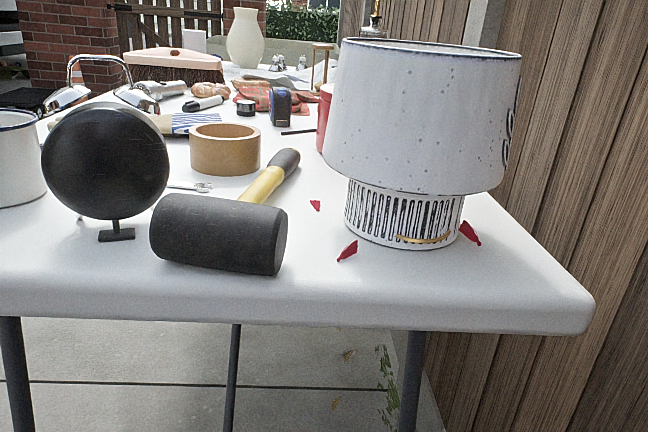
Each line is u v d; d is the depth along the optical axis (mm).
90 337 1335
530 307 372
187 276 357
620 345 471
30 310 351
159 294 350
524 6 713
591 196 526
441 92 341
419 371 597
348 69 378
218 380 1222
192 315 359
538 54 663
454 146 356
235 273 364
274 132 788
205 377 1228
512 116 381
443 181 365
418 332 572
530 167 666
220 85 1022
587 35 549
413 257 413
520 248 448
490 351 759
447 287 372
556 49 617
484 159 371
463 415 860
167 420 1094
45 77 3804
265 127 815
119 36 3825
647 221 443
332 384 1241
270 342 1377
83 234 403
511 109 379
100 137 361
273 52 2647
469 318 373
